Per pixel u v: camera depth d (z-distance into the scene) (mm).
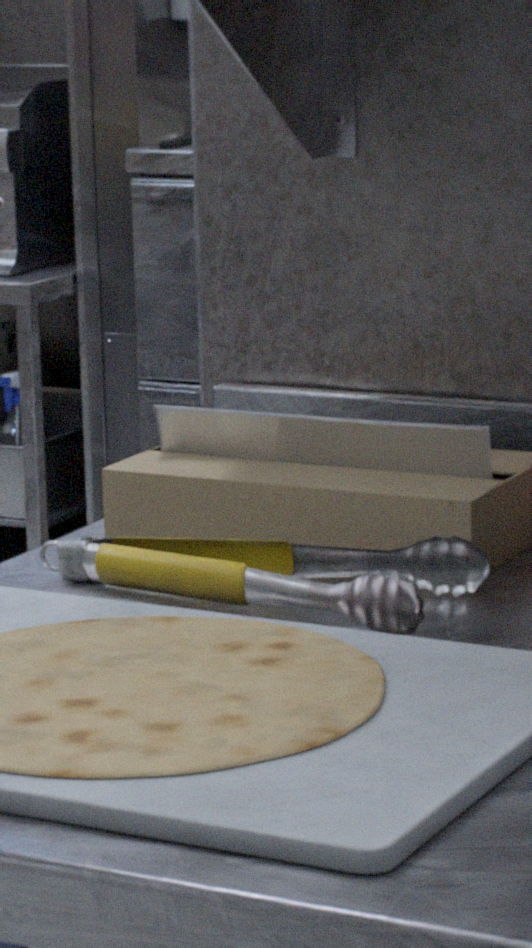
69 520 5352
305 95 1625
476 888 962
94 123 4359
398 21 1617
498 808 1048
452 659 1221
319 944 949
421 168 1631
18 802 1052
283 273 1695
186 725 1122
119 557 1402
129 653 1236
